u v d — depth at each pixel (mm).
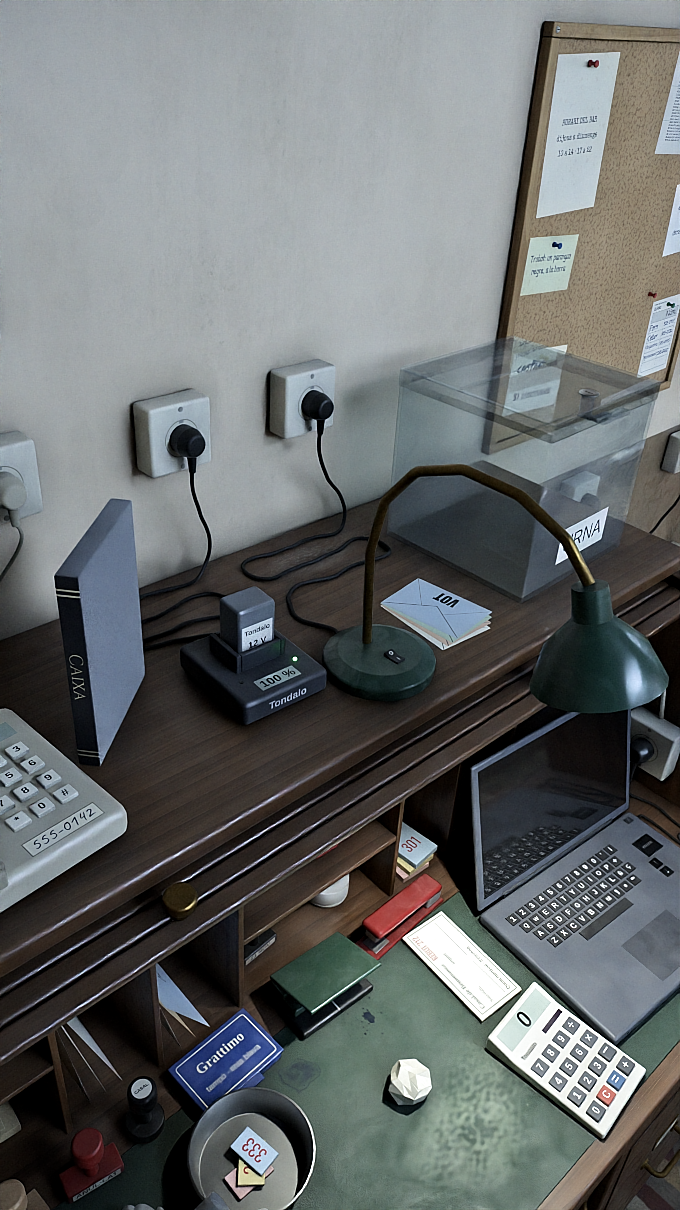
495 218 1337
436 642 1099
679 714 1394
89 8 840
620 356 1718
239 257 1067
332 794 937
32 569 1059
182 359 1074
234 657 967
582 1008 1132
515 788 1223
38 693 981
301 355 1197
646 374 1813
